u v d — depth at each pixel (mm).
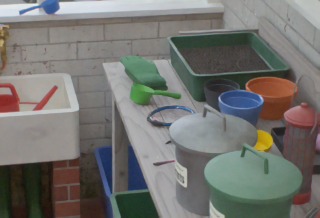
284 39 2480
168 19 3210
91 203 3467
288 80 2448
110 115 3347
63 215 3087
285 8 2533
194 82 2339
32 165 3162
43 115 2846
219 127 1761
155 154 2064
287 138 1807
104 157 3348
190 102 2366
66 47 3170
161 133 2175
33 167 3168
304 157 1804
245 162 1614
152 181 1938
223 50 2619
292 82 2415
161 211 1816
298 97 2376
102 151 3335
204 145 1716
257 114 2133
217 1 3238
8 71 3162
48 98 2984
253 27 2861
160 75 2550
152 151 2079
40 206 3246
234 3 3066
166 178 1953
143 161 2028
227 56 2574
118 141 2702
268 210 1567
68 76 3159
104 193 3242
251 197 1536
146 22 3196
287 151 1871
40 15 3057
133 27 3193
